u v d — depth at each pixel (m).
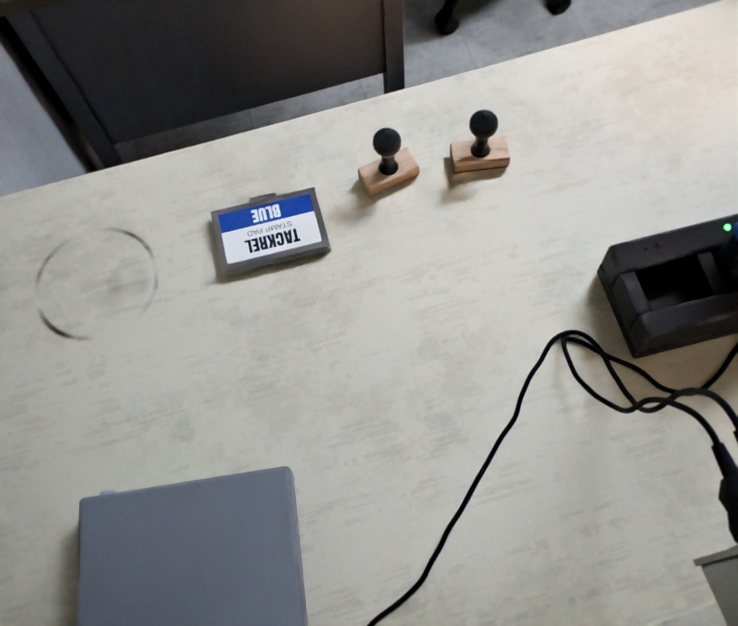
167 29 1.387
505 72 0.886
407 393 0.743
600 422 0.722
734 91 0.858
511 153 0.843
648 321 0.689
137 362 0.771
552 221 0.807
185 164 0.861
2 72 1.244
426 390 0.743
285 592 0.644
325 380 0.753
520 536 0.686
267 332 0.776
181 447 0.735
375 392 0.745
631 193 0.815
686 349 0.745
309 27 1.476
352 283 0.792
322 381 0.752
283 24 1.451
